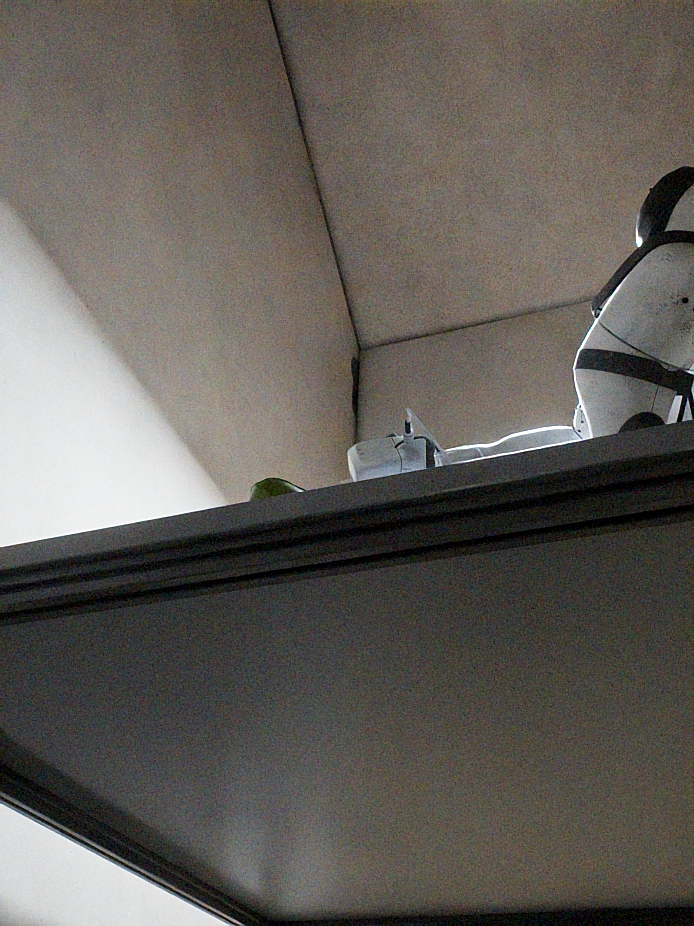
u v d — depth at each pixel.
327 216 4.265
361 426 4.102
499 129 3.975
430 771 1.247
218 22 3.257
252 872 1.695
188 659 1.009
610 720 1.088
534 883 1.671
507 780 1.261
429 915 1.901
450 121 4.004
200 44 3.040
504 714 1.088
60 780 1.340
